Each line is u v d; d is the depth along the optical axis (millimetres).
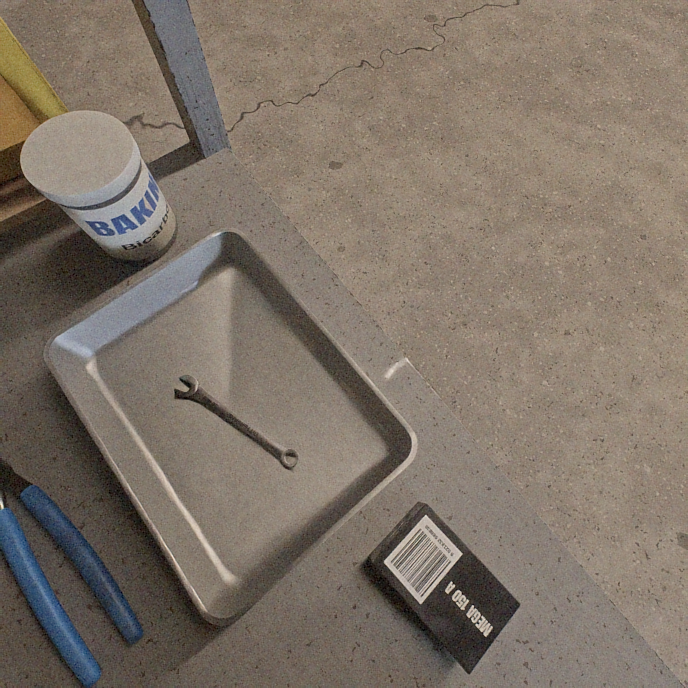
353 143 738
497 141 750
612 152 748
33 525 360
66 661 320
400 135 748
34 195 540
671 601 509
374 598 349
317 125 750
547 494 547
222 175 493
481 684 331
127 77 775
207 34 820
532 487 549
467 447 393
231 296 436
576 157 742
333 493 373
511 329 625
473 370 602
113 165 342
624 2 887
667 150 753
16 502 366
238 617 299
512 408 584
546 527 372
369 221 683
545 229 688
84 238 458
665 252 680
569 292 650
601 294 650
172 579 349
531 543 367
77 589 345
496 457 561
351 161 725
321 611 345
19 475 374
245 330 424
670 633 498
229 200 481
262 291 438
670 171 737
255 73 789
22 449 381
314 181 708
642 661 340
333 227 677
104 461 380
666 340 627
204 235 464
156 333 420
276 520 364
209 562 346
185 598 345
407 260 660
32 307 429
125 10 835
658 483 556
